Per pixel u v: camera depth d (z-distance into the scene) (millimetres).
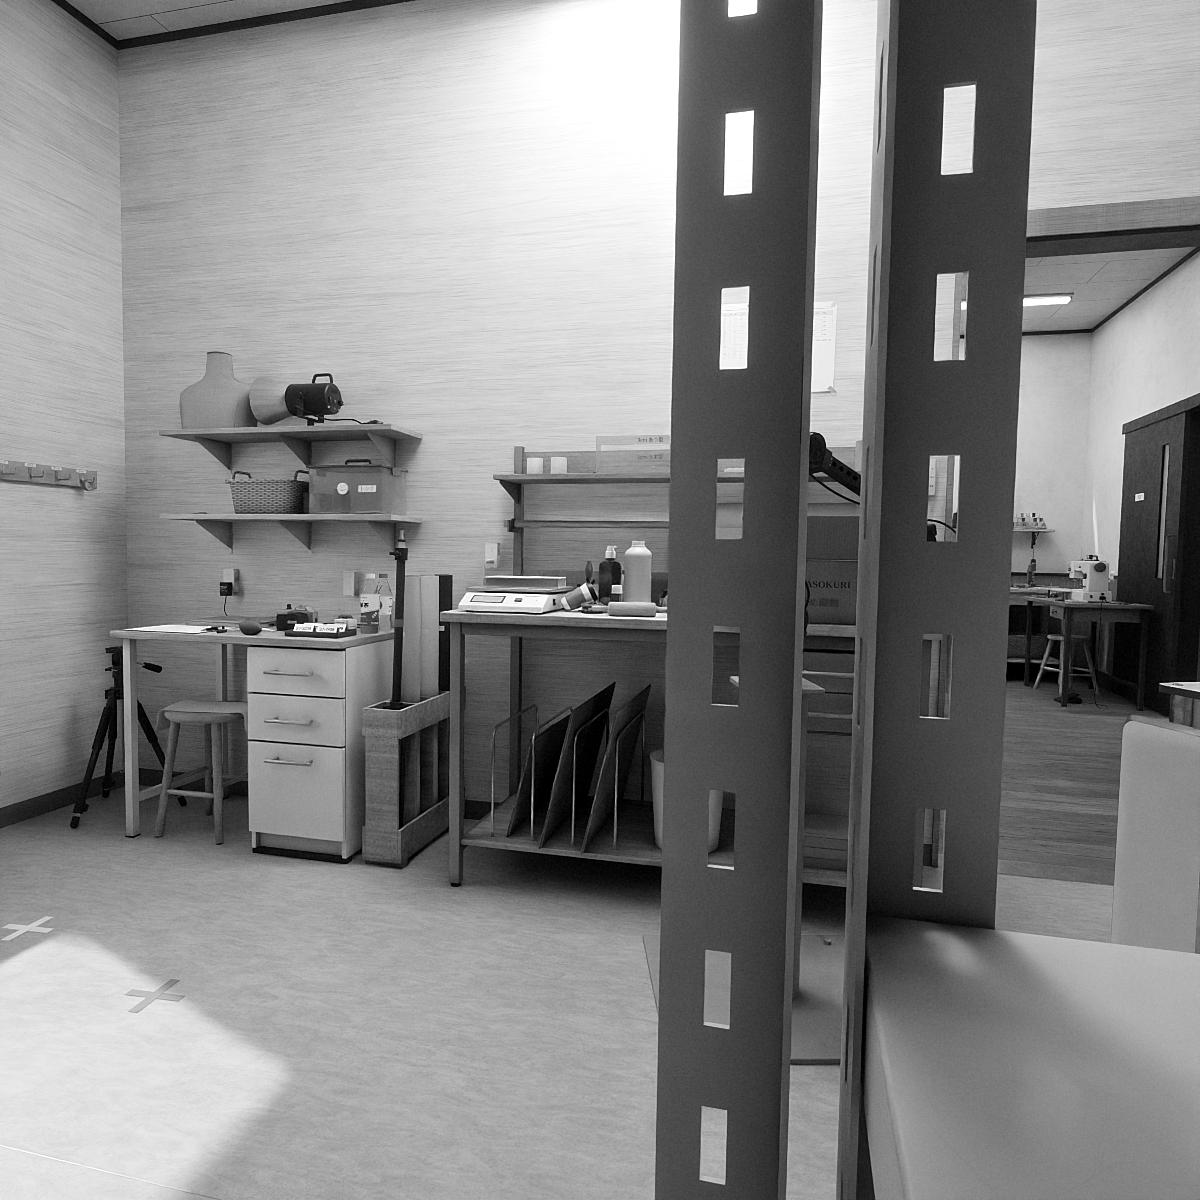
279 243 3192
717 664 2853
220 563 3336
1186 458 5307
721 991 1885
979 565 223
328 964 2004
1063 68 2494
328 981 1925
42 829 2927
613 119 2843
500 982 1933
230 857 2689
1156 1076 162
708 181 236
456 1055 1649
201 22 3191
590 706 2571
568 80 2875
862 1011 200
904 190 223
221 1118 1456
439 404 3061
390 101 3045
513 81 2925
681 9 235
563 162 2895
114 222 3337
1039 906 2407
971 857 228
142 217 3342
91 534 3273
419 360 3071
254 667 2669
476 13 2945
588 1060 1640
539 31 2891
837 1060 1639
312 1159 1361
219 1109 1479
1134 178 2463
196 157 3264
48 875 2519
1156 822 926
